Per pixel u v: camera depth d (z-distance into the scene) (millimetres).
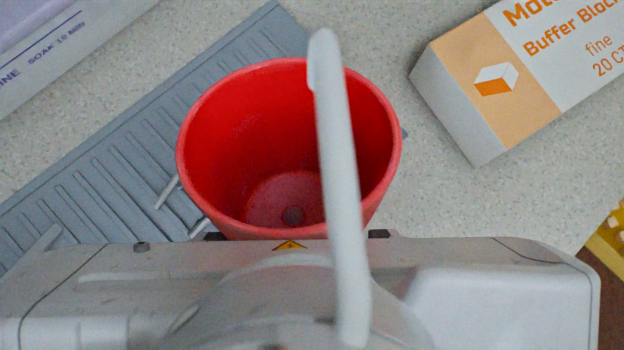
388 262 172
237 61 409
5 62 338
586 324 138
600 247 1287
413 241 196
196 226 364
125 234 364
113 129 383
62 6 333
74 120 387
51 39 354
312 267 110
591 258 1329
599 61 373
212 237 236
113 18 387
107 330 130
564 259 156
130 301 139
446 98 384
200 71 404
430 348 96
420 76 402
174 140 387
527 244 187
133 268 168
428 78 392
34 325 130
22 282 155
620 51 377
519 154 413
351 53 424
